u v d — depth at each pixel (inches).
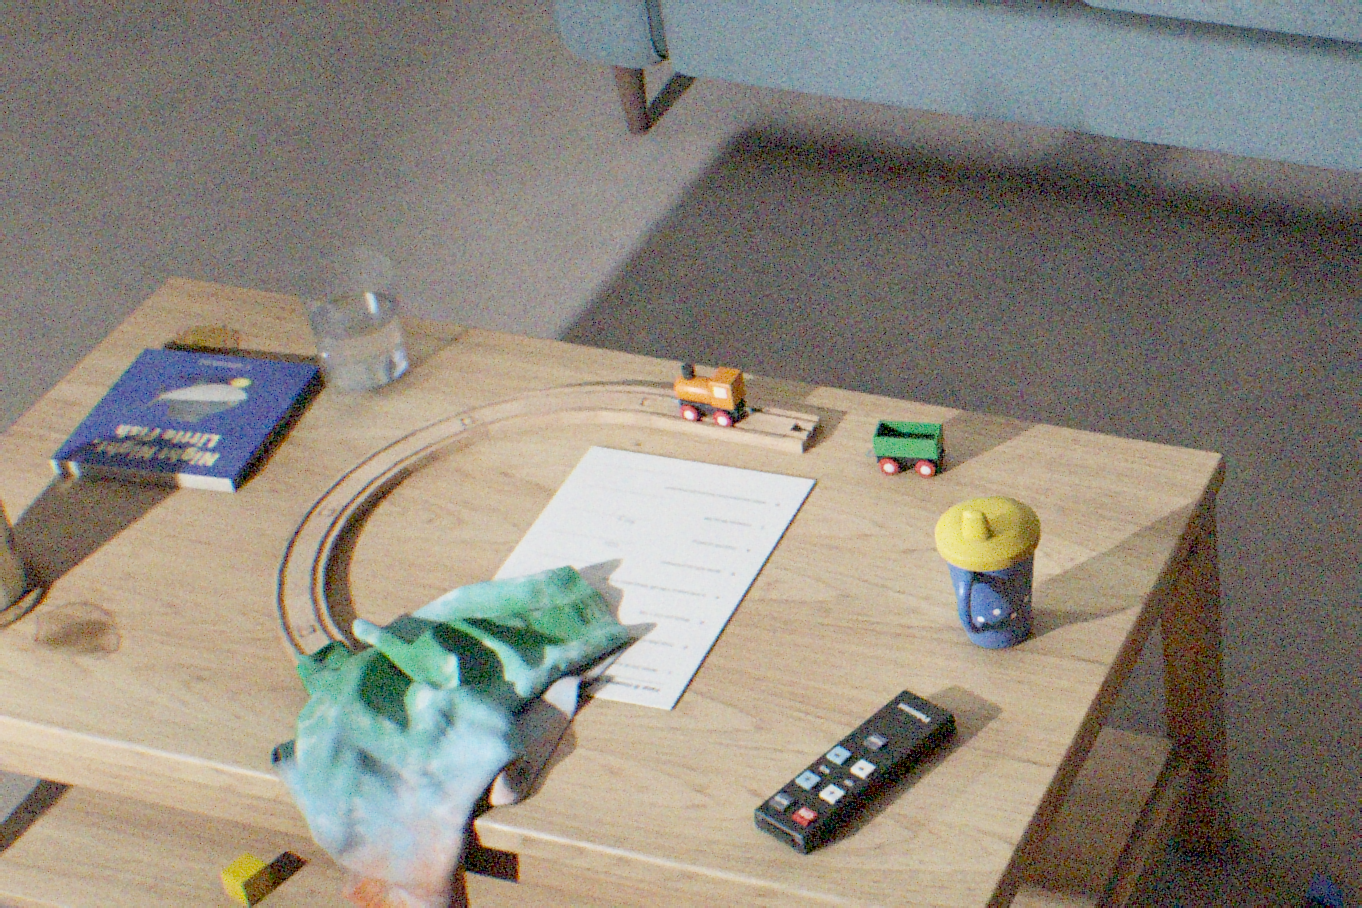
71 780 91.83
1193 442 128.05
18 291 139.50
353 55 156.80
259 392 101.79
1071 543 95.09
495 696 88.28
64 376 133.88
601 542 95.52
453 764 86.86
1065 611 92.41
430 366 103.75
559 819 85.51
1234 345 133.78
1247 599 119.58
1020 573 89.20
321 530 95.73
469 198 145.19
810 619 92.38
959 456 98.91
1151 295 137.12
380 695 88.59
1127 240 140.88
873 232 141.93
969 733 88.04
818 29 139.80
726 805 85.82
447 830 85.63
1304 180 144.79
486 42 157.60
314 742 86.90
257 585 94.32
